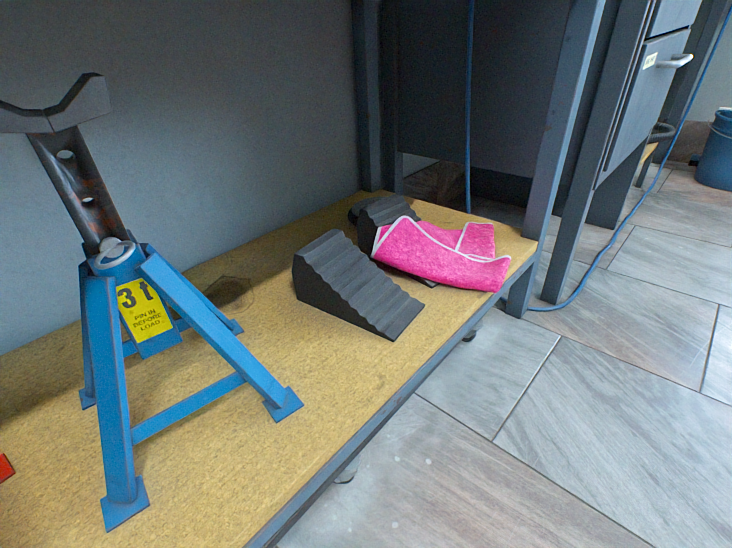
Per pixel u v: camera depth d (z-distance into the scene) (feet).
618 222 4.204
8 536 1.201
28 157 1.765
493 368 2.570
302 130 2.858
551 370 2.530
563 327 2.866
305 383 1.651
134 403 1.609
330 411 1.526
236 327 1.964
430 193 4.508
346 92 3.045
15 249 1.849
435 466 2.031
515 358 2.634
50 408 1.610
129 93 1.969
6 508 1.274
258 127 2.580
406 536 1.764
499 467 2.009
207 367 1.759
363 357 1.761
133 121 2.026
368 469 2.036
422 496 1.907
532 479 1.949
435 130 3.128
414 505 1.874
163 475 1.341
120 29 1.849
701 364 2.509
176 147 2.234
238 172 2.588
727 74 4.964
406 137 3.355
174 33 2.023
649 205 4.516
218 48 2.213
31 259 1.909
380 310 1.940
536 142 2.637
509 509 1.837
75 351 1.894
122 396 1.187
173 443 1.443
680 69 5.240
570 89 2.036
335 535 1.782
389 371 1.684
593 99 2.302
